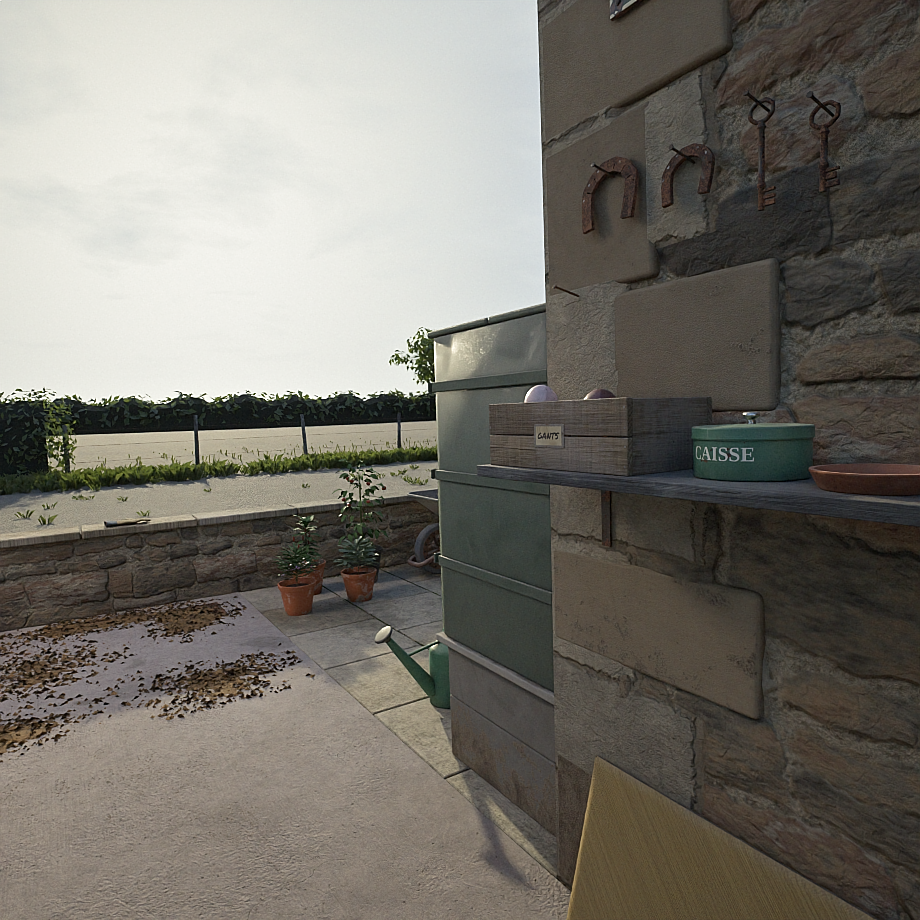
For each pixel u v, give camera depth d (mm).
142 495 9556
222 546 3890
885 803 828
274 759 1979
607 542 1213
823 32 821
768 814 981
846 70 809
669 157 1036
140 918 1334
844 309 835
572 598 1317
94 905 1372
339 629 3196
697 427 819
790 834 948
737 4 920
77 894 1405
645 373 1115
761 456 756
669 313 1062
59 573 3424
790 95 871
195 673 2658
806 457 767
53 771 1927
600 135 1159
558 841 1415
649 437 894
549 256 1302
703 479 810
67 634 3195
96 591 3513
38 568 3364
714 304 988
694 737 1081
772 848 971
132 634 3201
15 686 2566
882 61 774
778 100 887
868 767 851
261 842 1582
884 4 758
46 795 1798
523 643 1586
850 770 872
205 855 1536
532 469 1030
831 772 895
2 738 2132
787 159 880
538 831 1594
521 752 1661
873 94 784
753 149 925
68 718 2283
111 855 1538
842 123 814
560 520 1334
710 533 1027
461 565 1794
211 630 3234
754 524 976
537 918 1312
